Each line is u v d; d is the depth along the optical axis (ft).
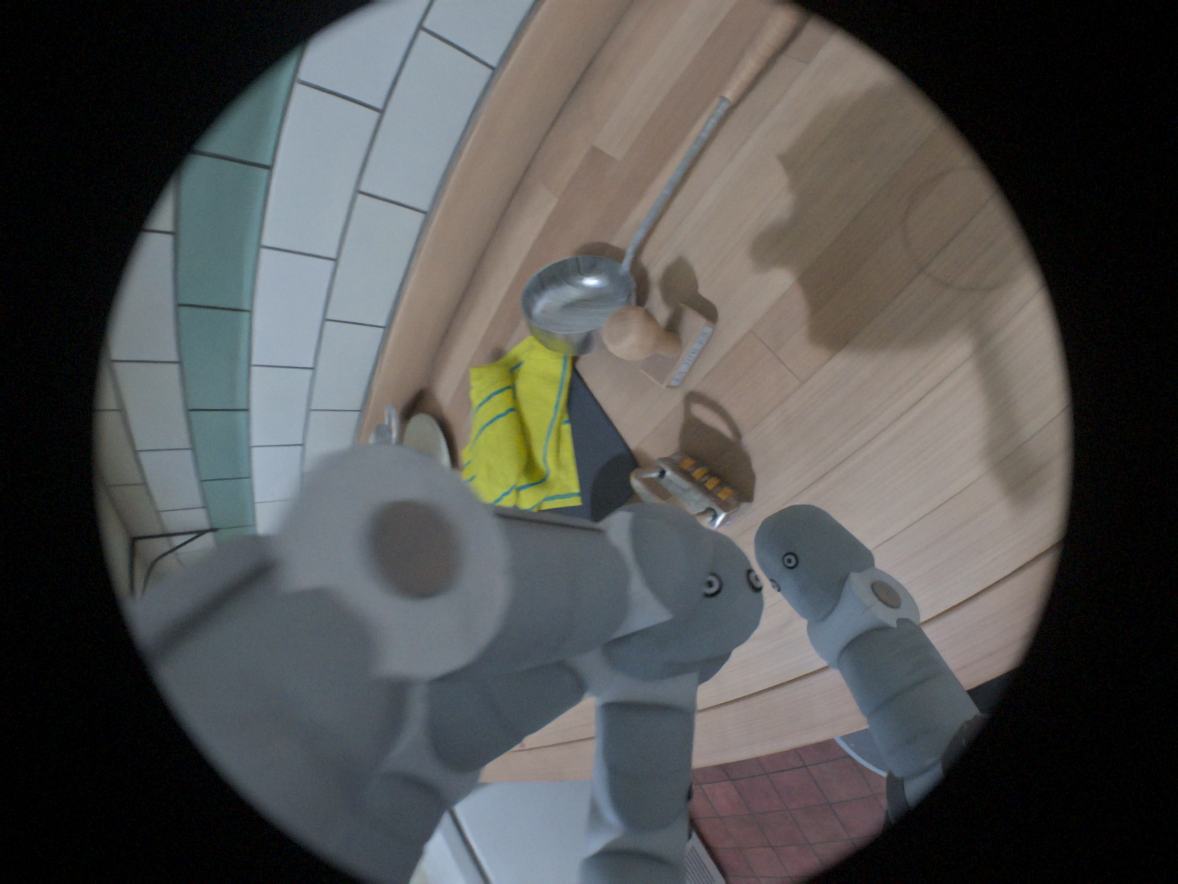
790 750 3.187
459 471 1.515
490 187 1.149
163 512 1.435
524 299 0.854
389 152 0.938
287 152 0.788
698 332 0.707
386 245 1.168
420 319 1.440
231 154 0.708
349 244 1.096
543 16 0.774
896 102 0.458
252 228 0.886
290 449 1.639
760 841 3.297
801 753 3.104
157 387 1.034
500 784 3.225
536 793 3.326
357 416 1.719
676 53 0.742
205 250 0.845
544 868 2.809
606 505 0.958
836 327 0.586
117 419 1.001
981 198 0.402
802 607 0.229
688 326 0.717
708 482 0.683
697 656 0.167
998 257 0.400
